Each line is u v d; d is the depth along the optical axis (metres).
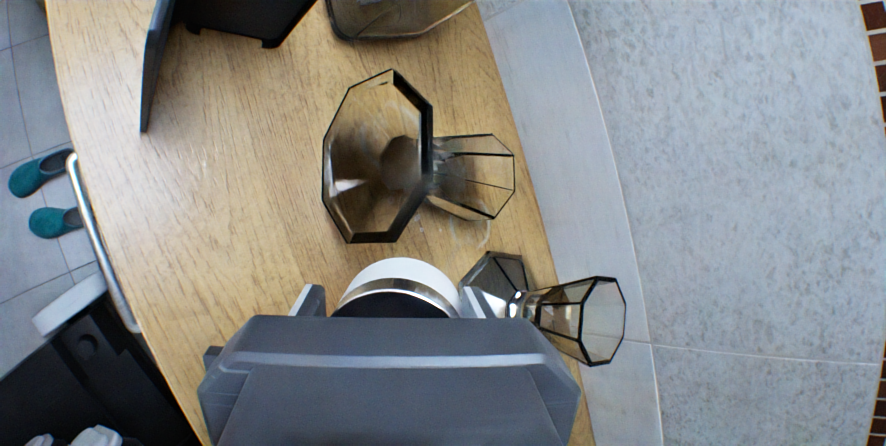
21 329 0.748
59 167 0.820
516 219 0.487
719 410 0.414
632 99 0.381
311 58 0.343
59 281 0.820
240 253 0.303
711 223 0.364
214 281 0.290
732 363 0.388
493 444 0.091
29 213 0.777
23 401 0.627
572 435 0.546
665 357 0.451
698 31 0.311
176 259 0.274
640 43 0.353
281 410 0.097
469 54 0.454
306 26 0.340
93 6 0.233
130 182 0.256
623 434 0.538
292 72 0.332
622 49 0.368
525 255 0.495
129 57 0.253
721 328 0.387
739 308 0.366
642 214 0.417
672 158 0.372
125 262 0.252
